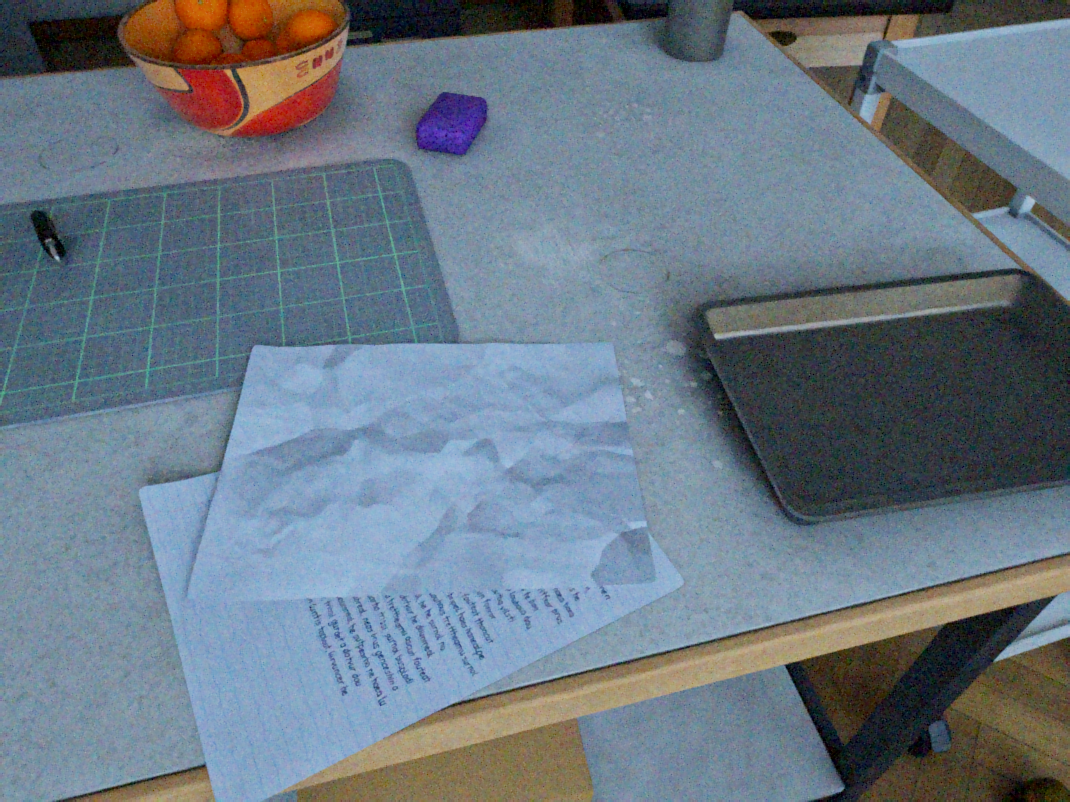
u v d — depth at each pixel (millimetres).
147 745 408
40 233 660
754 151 835
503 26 3196
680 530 504
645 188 782
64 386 580
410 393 581
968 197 2365
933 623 495
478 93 918
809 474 536
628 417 571
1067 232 2246
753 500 521
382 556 486
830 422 569
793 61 992
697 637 454
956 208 767
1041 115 900
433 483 525
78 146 823
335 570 478
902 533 505
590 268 692
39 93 903
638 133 858
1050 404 584
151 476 528
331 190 766
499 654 445
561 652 447
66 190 766
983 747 1255
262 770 400
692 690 1099
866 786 1024
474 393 583
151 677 433
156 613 460
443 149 818
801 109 902
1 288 656
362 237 713
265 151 821
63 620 456
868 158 829
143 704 423
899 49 1020
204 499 513
